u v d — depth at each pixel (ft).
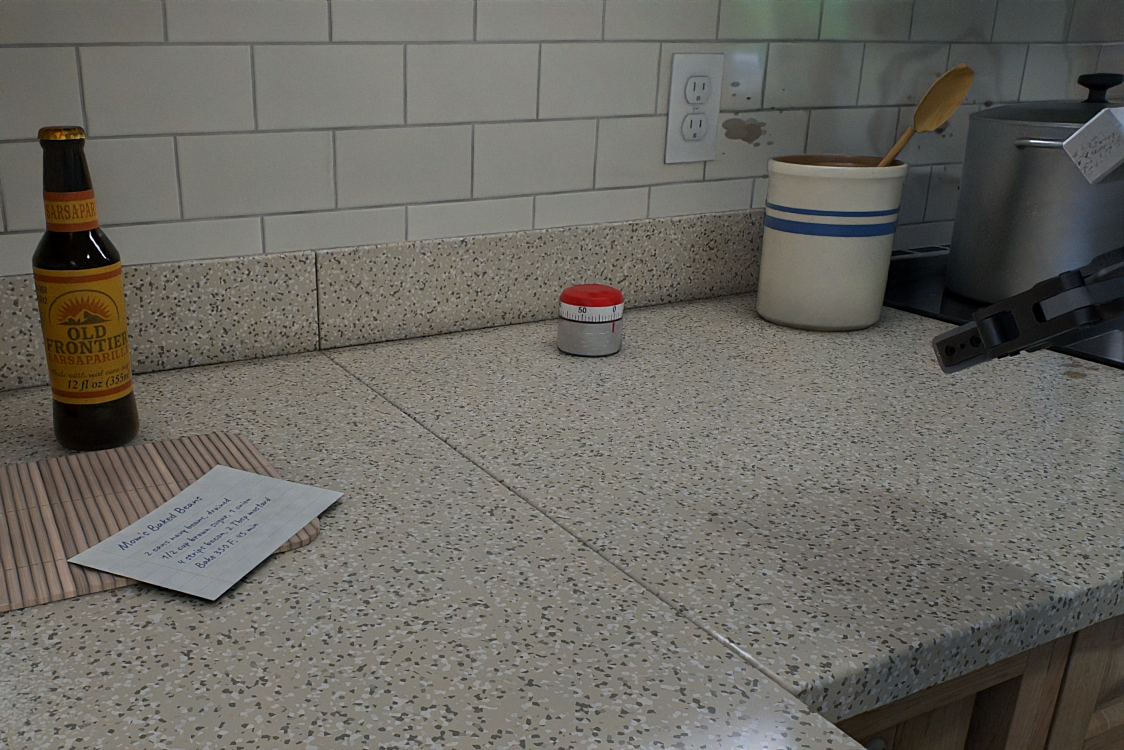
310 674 1.575
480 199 3.407
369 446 2.482
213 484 2.217
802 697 1.549
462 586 1.829
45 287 2.317
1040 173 3.437
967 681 1.887
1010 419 2.632
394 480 2.283
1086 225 3.396
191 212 3.008
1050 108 3.485
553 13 3.310
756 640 1.661
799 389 2.874
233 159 3.013
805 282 3.413
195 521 2.054
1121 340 3.273
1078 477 2.274
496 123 3.345
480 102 3.297
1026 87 4.375
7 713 1.488
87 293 2.320
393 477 2.299
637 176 3.651
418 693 1.527
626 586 1.828
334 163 3.150
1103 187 3.342
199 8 2.842
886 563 1.905
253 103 2.987
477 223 3.431
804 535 2.016
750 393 2.845
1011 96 4.352
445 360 3.173
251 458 2.374
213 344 3.123
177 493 2.188
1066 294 1.495
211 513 2.088
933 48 4.071
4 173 2.760
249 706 1.500
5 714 1.486
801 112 3.881
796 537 2.008
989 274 3.660
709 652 1.628
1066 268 3.464
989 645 1.734
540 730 1.444
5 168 2.757
